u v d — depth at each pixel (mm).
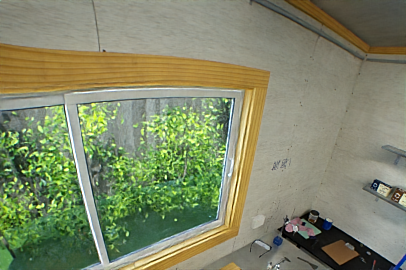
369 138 1652
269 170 1474
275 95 1112
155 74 682
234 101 1036
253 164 1331
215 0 653
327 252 1858
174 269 1411
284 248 1851
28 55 456
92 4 485
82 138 715
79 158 744
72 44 507
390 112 1457
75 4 467
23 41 449
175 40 663
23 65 461
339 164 1951
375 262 1815
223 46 777
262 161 1370
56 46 490
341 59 1283
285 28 890
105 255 1063
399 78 1337
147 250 1233
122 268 1161
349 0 804
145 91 754
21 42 448
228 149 1199
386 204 1731
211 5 656
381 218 1805
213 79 826
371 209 1854
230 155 1232
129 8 534
